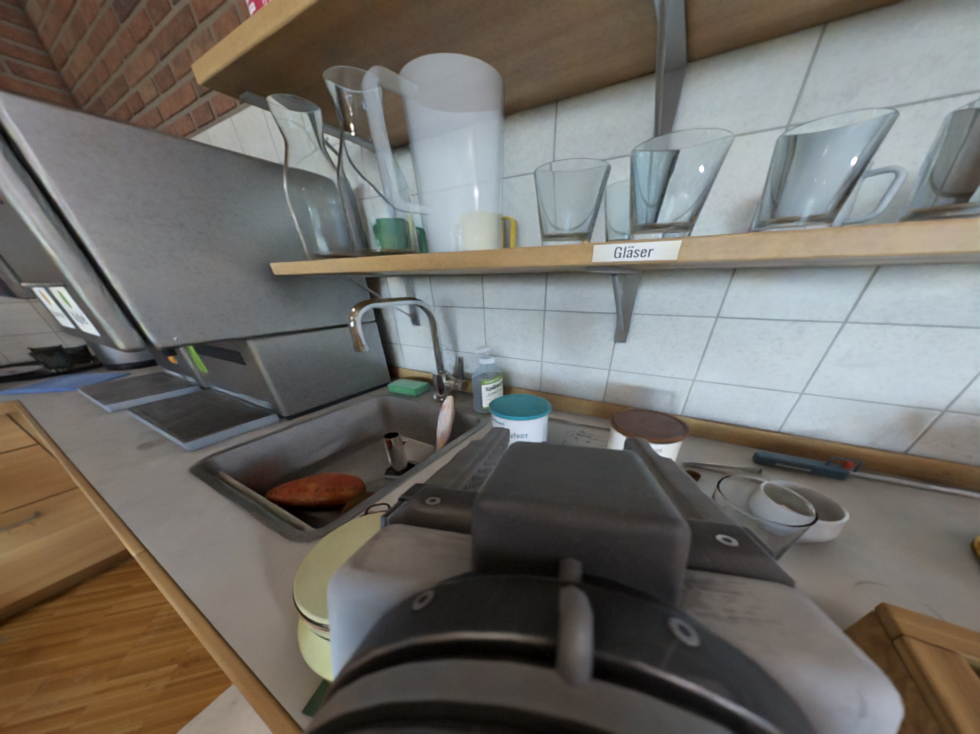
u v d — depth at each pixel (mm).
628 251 266
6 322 1119
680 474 121
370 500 429
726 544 64
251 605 295
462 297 714
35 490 908
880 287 395
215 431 629
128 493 454
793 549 348
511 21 316
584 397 687
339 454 764
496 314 692
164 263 458
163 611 977
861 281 400
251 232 535
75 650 875
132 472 504
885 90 326
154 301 460
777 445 534
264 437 606
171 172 441
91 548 1037
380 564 54
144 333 465
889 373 430
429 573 52
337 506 614
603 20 316
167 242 455
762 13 310
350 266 440
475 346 767
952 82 306
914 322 396
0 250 516
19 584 928
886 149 343
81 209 386
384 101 455
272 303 591
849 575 318
